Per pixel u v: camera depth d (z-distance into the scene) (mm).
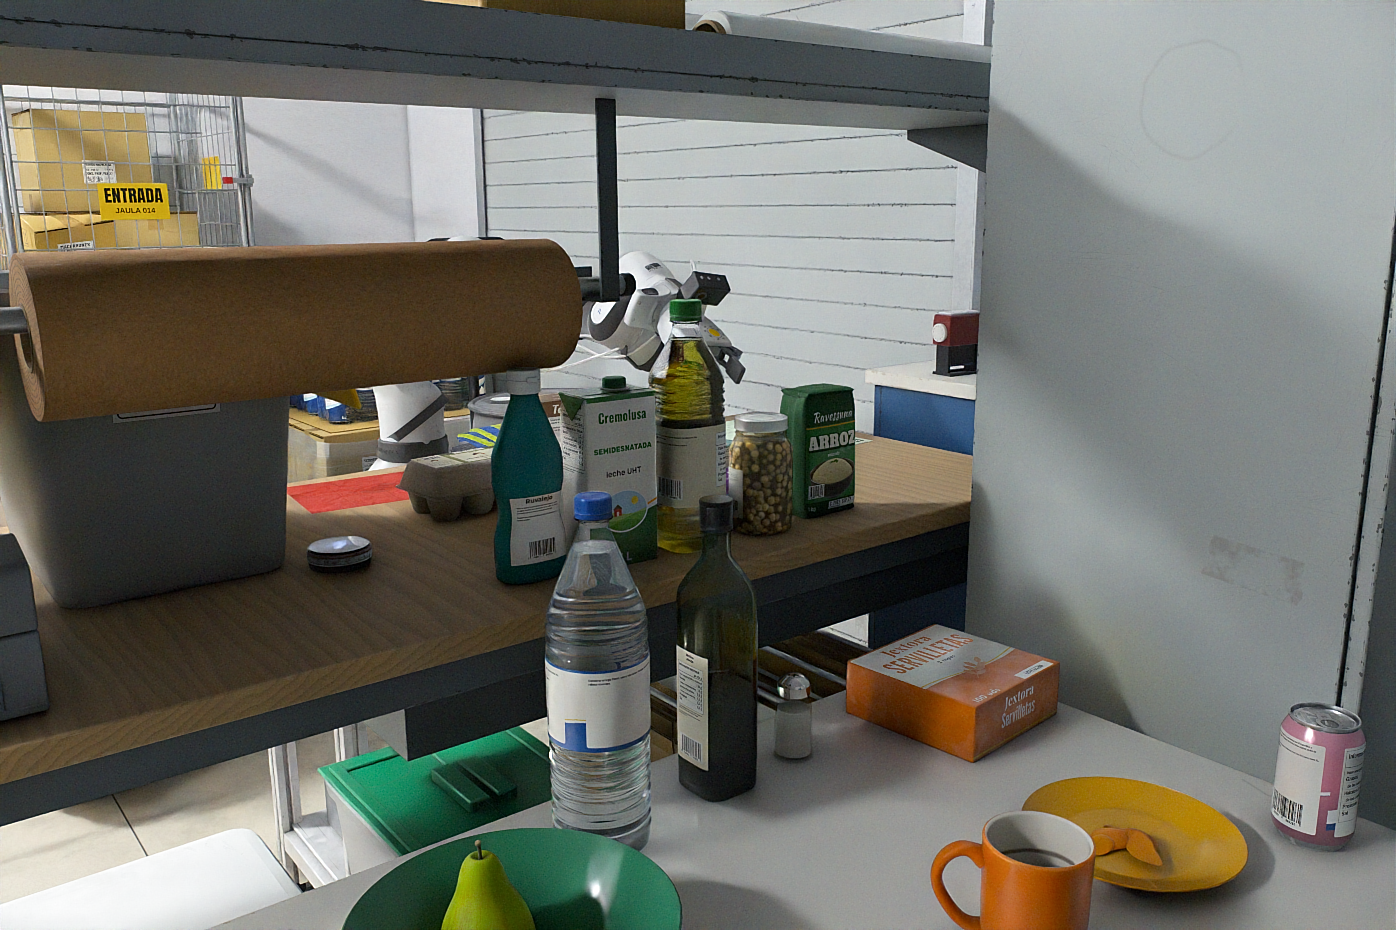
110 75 963
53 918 1340
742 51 1179
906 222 2659
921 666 1223
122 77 978
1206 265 1147
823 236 2878
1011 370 1351
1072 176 1251
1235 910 898
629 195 3508
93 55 838
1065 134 1251
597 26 1069
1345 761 952
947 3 2482
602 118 1204
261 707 955
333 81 1022
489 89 1102
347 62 931
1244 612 1167
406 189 4928
